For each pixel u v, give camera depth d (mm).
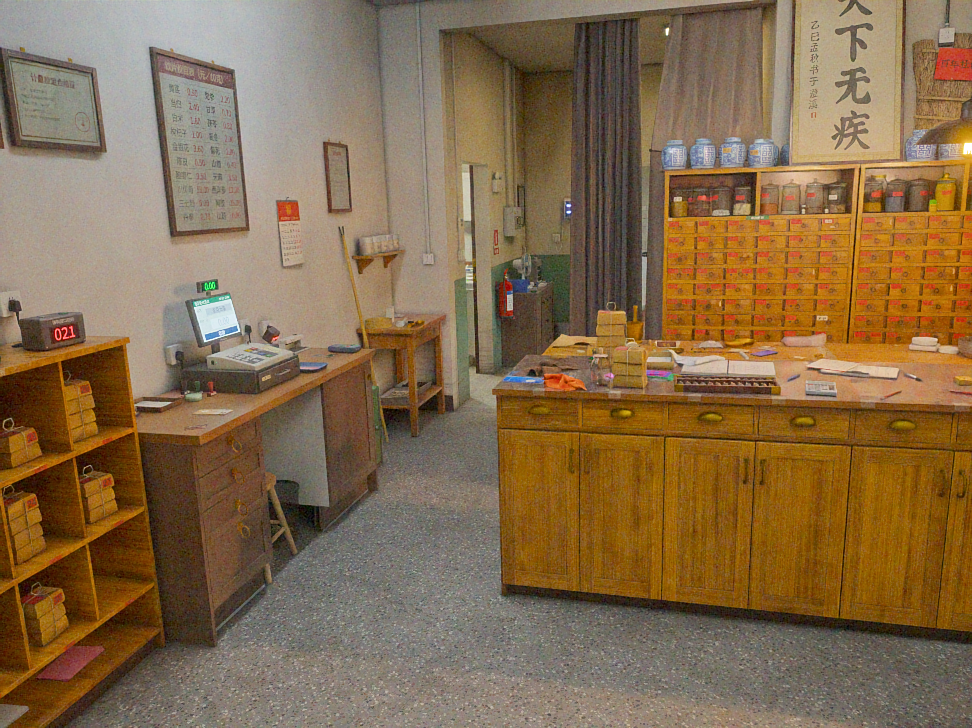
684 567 3093
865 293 4957
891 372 3170
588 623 3119
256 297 4281
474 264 7531
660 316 5753
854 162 4900
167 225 3528
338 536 4016
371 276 5855
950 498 2771
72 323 2619
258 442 3307
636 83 5703
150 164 3406
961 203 4716
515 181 8364
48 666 2768
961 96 4932
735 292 5171
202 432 2873
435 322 5941
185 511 2925
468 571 3591
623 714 2562
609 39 5665
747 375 3193
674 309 5300
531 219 9022
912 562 2857
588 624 3112
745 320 5191
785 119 5263
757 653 2880
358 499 4513
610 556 3166
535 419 3143
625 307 6056
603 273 6152
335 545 3910
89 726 2582
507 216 7930
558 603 3281
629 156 5910
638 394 2981
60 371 2503
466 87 6500
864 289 4954
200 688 2770
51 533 2659
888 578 2893
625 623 3111
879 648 2889
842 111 4936
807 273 5022
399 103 5936
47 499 2630
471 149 6700
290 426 3993
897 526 2844
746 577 3031
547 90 8663
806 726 2478
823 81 4971
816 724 2486
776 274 5080
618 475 3082
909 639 2941
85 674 2713
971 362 3779
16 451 2423
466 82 6497
